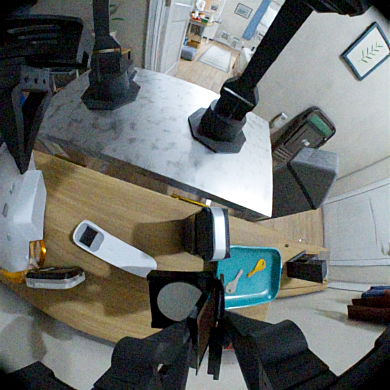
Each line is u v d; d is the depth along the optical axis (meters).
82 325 0.131
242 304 0.201
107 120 0.315
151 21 0.537
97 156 0.312
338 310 0.324
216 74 2.054
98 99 0.314
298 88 0.781
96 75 0.260
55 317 0.117
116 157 0.293
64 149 0.908
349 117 0.736
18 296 0.105
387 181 0.736
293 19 0.073
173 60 1.261
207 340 0.088
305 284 0.658
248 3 1.872
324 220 1.606
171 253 0.220
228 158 0.389
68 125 0.275
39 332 0.078
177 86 0.444
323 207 1.688
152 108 0.372
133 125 0.333
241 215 0.472
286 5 0.059
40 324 0.093
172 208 0.245
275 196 0.908
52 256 0.153
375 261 0.690
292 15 0.068
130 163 0.300
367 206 0.984
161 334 0.053
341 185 1.439
